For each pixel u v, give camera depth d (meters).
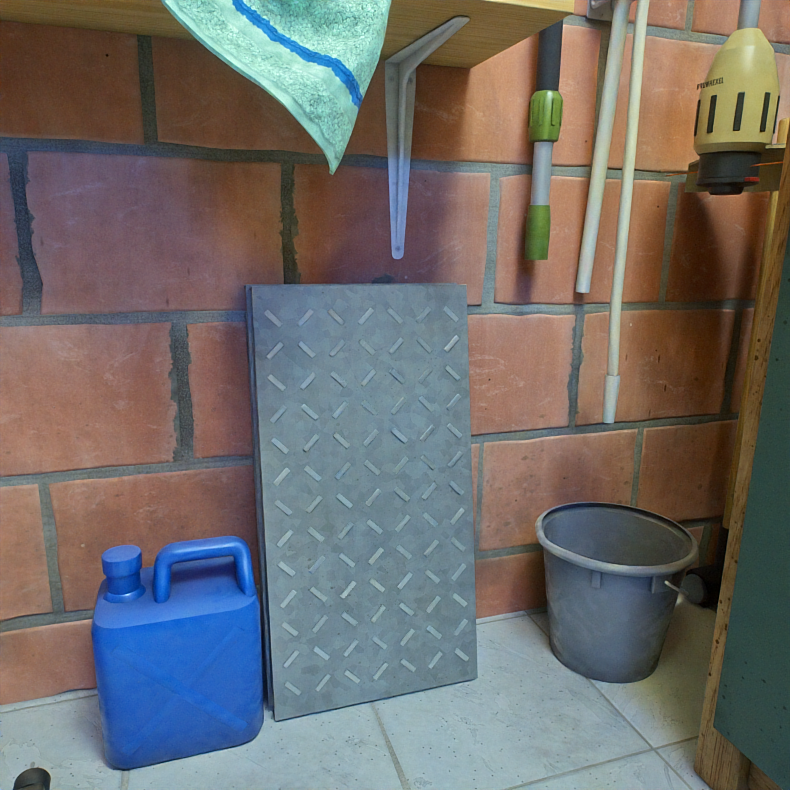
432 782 0.770
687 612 1.129
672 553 0.998
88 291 0.800
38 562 0.855
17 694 0.887
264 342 0.820
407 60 0.820
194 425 0.877
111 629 0.733
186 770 0.782
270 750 0.814
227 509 0.919
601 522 1.076
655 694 0.925
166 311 0.836
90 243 0.789
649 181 1.013
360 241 0.891
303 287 0.831
